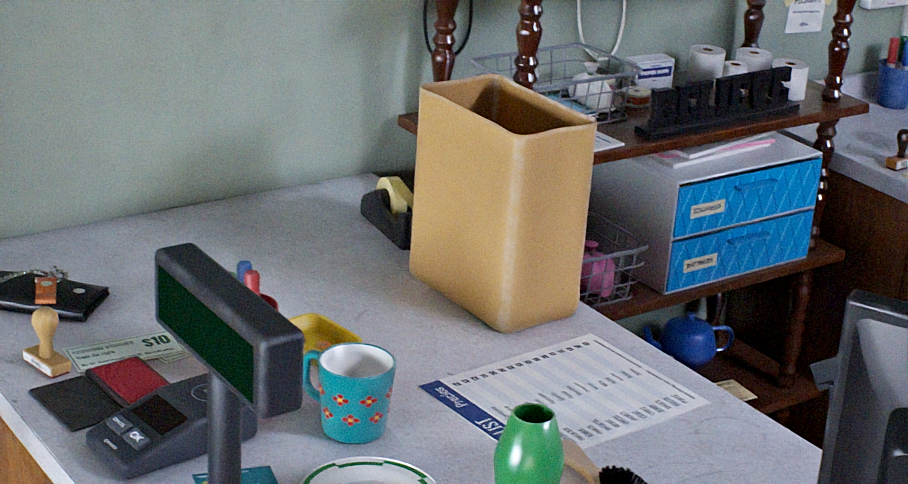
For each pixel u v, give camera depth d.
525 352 2.021
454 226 2.107
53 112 2.217
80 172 2.275
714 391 1.955
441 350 2.012
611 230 2.723
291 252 2.260
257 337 1.360
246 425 1.760
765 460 1.807
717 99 2.585
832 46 2.707
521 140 1.962
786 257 2.782
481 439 1.814
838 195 2.897
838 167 2.875
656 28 2.818
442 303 2.138
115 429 1.716
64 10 2.171
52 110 2.215
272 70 2.399
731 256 2.695
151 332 2.005
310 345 1.995
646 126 2.519
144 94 2.289
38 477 1.879
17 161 2.211
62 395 1.834
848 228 2.890
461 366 1.975
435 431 1.825
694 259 2.643
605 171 2.709
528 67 2.316
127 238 2.268
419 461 1.762
